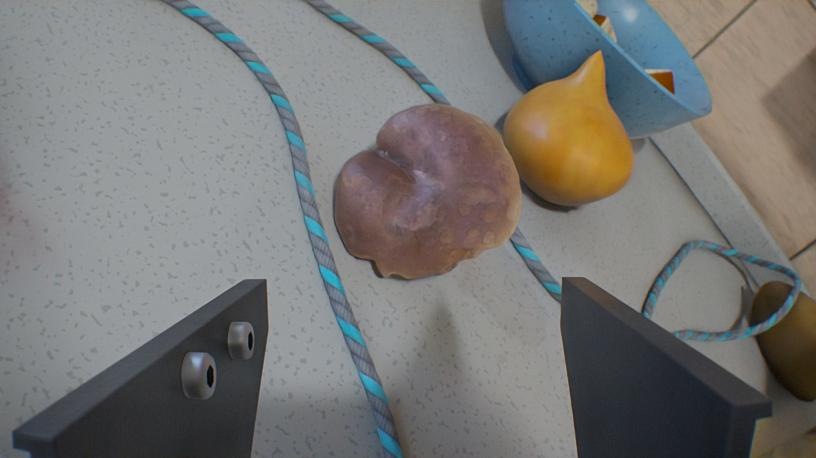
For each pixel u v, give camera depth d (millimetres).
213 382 78
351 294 190
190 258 166
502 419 195
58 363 129
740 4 345
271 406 155
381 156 200
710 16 360
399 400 178
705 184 392
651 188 363
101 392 55
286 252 186
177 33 212
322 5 266
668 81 307
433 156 190
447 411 185
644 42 370
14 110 156
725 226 391
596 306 96
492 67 330
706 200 394
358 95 249
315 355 171
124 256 154
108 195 161
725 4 351
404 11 312
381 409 167
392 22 299
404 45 292
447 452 176
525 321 228
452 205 185
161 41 205
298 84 232
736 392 52
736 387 53
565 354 116
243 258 176
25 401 119
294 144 207
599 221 301
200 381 74
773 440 291
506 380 205
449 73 300
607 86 282
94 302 143
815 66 326
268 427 151
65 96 170
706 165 387
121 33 196
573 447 204
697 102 325
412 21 310
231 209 183
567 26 275
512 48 360
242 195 188
